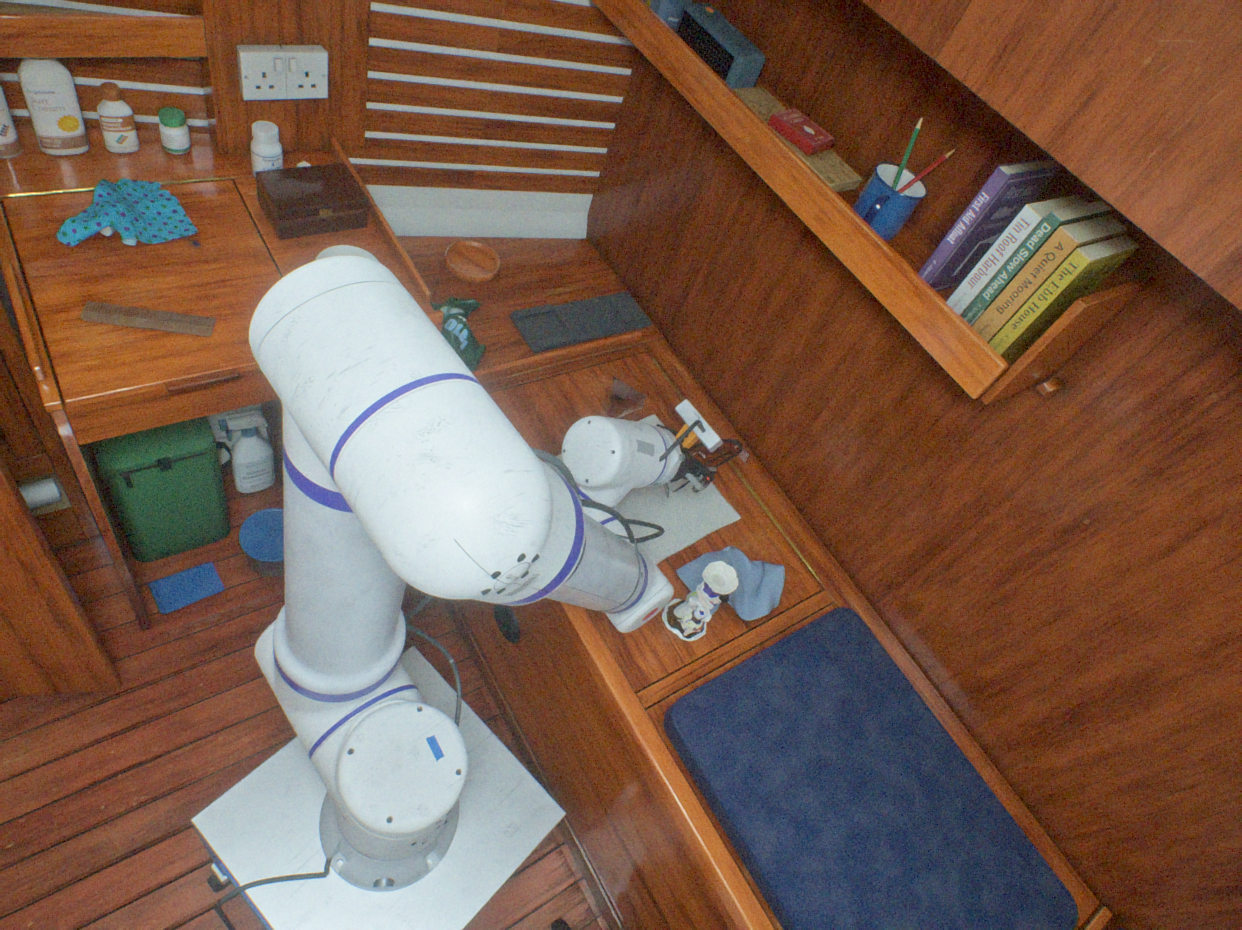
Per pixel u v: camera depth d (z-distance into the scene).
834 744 1.257
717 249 1.605
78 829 1.389
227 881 1.376
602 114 1.726
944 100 1.134
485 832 1.186
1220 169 0.654
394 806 0.915
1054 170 1.003
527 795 1.236
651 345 1.795
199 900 1.379
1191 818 1.128
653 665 1.307
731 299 1.612
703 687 1.259
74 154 1.336
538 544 0.557
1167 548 1.053
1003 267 0.980
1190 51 0.649
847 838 1.168
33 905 1.310
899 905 1.130
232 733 1.553
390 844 0.952
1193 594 1.043
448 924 1.101
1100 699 1.192
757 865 1.120
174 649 1.615
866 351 1.370
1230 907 1.117
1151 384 1.014
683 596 1.407
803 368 1.502
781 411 1.583
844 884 1.127
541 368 1.649
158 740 1.508
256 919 1.386
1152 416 1.024
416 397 0.544
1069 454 1.127
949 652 1.403
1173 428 1.007
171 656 1.605
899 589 1.458
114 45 1.214
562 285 1.830
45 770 1.427
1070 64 0.723
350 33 1.393
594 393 1.648
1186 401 0.987
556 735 1.507
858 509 1.486
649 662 1.308
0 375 1.279
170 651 1.611
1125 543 1.097
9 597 1.195
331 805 1.094
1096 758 1.224
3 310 1.196
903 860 1.172
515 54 1.547
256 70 1.329
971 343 1.001
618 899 1.478
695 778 1.195
